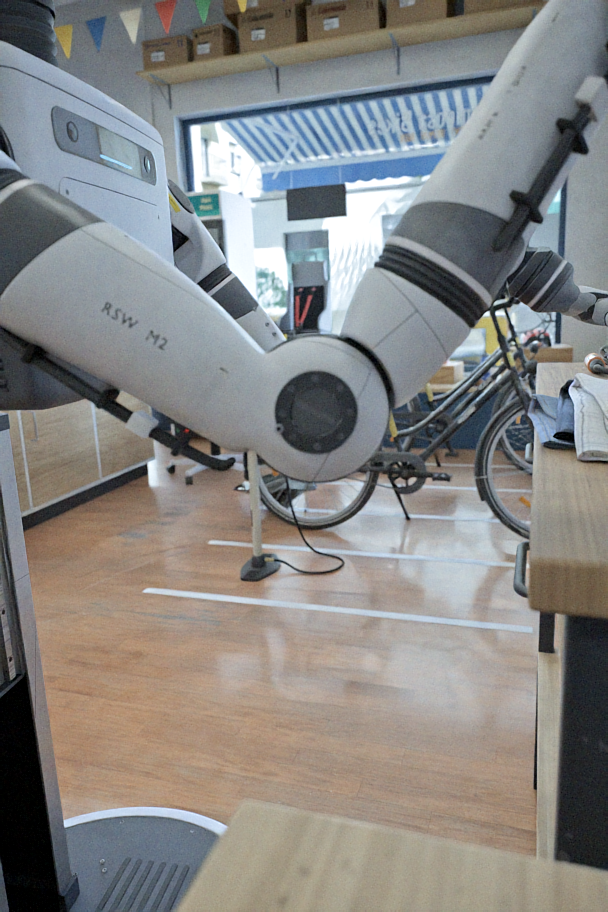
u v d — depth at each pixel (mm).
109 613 2426
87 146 574
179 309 403
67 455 3630
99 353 410
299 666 2015
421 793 1475
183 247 851
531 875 219
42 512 3519
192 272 845
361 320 402
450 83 4990
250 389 401
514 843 1330
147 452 4379
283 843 236
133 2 5462
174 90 5516
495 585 2517
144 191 683
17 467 3282
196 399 409
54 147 531
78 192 561
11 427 3236
